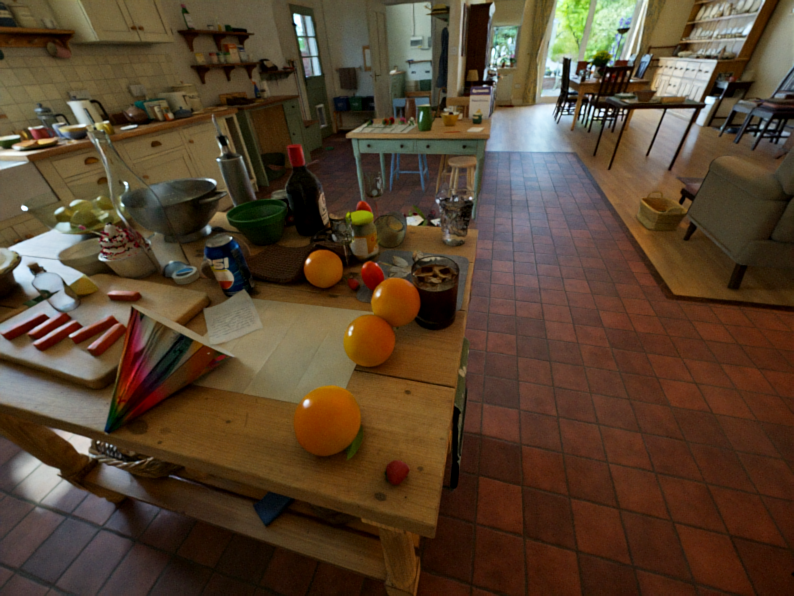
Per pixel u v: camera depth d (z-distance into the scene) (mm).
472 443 1296
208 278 691
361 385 468
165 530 1100
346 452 373
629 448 1252
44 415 452
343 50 6123
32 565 1038
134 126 2570
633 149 4727
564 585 942
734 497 1103
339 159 5032
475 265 2369
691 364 1561
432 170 4336
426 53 8740
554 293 2058
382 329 460
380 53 5625
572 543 1021
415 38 8546
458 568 984
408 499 345
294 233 890
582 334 1755
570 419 1360
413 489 353
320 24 5811
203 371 457
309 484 362
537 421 1359
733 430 1290
